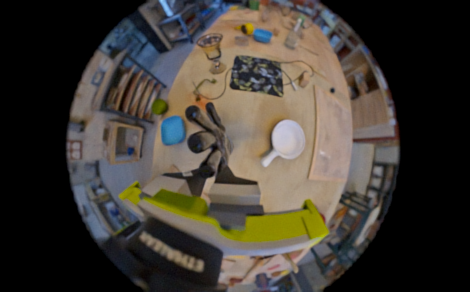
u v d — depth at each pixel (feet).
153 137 3.842
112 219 3.030
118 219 3.124
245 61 1.034
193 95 1.078
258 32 0.959
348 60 1.703
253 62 1.028
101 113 1.568
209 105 0.484
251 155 1.035
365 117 1.588
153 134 3.843
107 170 4.331
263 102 1.029
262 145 1.029
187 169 1.076
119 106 2.144
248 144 1.038
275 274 0.888
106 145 1.840
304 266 2.910
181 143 1.082
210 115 0.537
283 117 1.015
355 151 3.149
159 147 1.104
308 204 0.166
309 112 0.992
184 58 3.800
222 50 1.063
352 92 2.555
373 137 1.547
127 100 2.097
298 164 1.001
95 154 1.511
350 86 2.455
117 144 2.842
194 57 1.088
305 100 0.994
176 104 1.092
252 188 0.215
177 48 3.861
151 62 3.997
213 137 0.395
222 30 1.072
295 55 0.996
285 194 1.008
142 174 3.900
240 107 1.044
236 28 1.056
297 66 0.995
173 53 3.869
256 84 1.026
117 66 1.006
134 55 4.317
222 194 0.202
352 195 2.567
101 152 1.862
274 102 1.021
